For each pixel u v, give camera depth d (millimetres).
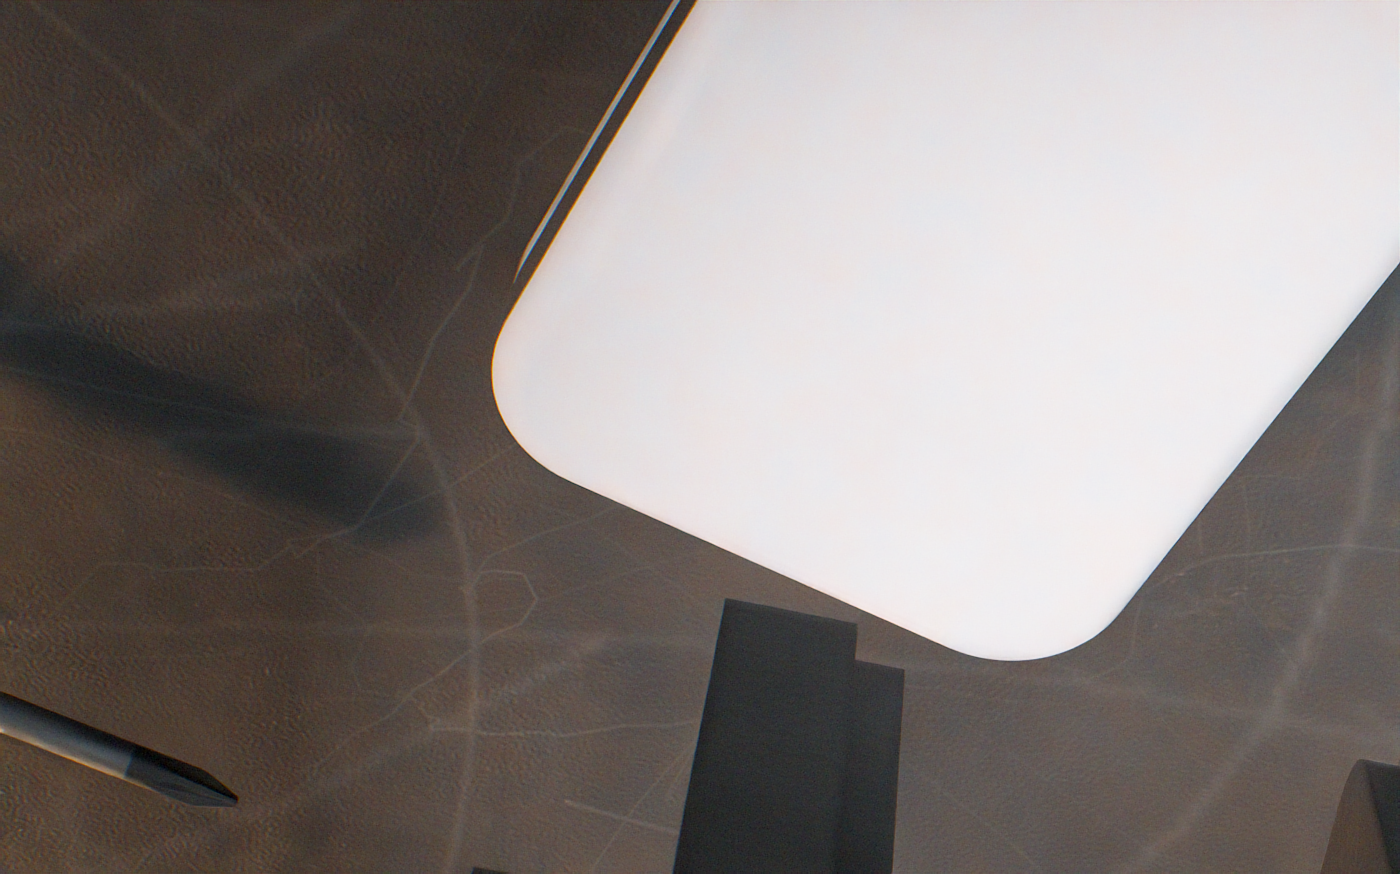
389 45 272
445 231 285
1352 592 315
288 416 298
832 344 277
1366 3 256
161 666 318
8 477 302
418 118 277
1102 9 256
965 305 274
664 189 266
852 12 256
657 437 283
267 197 282
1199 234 270
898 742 123
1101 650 319
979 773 329
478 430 300
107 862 336
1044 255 271
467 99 276
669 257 271
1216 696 323
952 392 280
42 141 277
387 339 293
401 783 329
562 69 275
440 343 293
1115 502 289
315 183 281
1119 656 320
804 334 276
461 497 305
